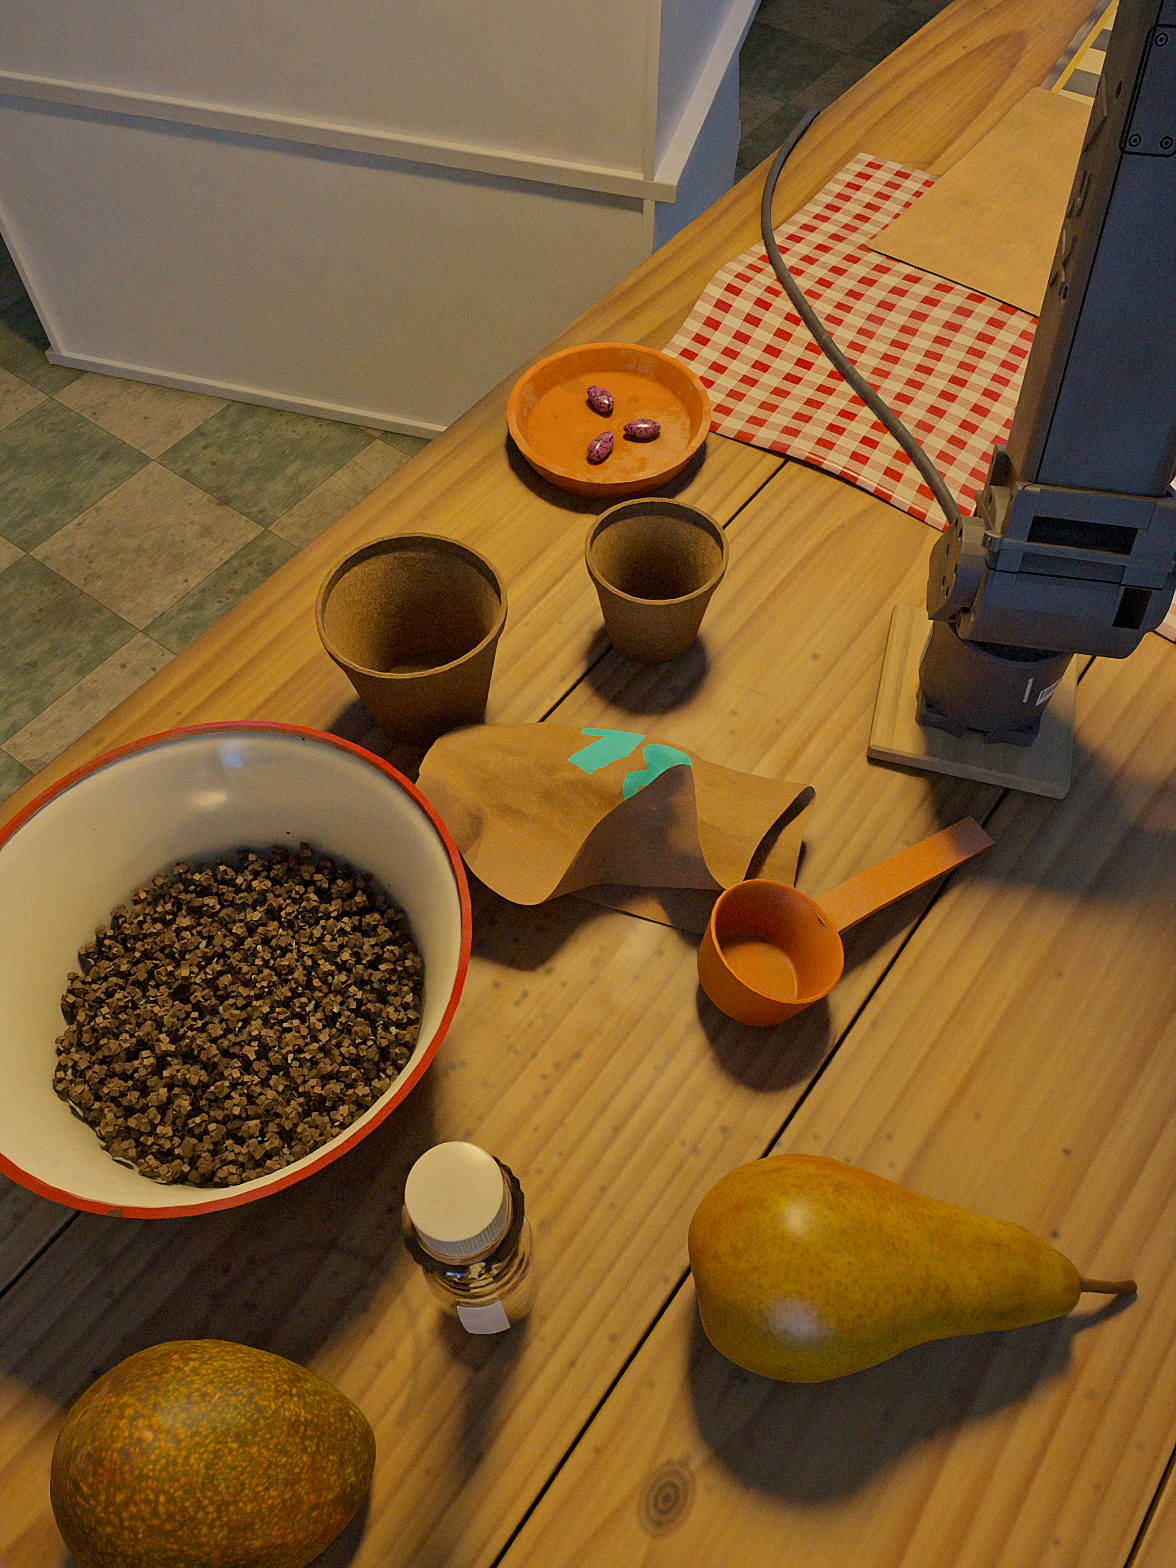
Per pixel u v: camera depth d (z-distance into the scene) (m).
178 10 1.336
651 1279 0.434
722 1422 0.410
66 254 1.675
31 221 1.644
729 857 0.497
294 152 1.442
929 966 0.501
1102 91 0.389
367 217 1.489
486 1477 0.401
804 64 2.335
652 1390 0.415
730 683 0.581
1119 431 0.415
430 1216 0.315
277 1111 0.448
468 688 0.524
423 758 0.557
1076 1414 0.411
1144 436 0.415
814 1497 0.398
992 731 0.541
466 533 0.634
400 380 1.695
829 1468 0.402
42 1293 0.432
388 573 0.546
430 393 1.699
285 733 0.469
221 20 1.331
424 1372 0.418
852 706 0.573
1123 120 0.371
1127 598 0.462
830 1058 0.502
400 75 1.326
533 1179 0.454
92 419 1.785
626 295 0.744
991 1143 0.461
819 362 0.706
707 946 0.465
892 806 0.543
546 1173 0.455
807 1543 0.391
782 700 0.575
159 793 0.478
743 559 0.624
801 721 0.568
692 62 1.388
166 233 1.596
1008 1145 0.461
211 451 1.748
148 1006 0.468
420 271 1.533
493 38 1.264
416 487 0.653
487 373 1.640
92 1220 0.446
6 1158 0.380
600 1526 0.393
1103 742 0.562
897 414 0.682
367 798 0.470
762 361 0.707
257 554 1.638
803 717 0.570
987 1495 0.398
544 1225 0.445
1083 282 0.395
